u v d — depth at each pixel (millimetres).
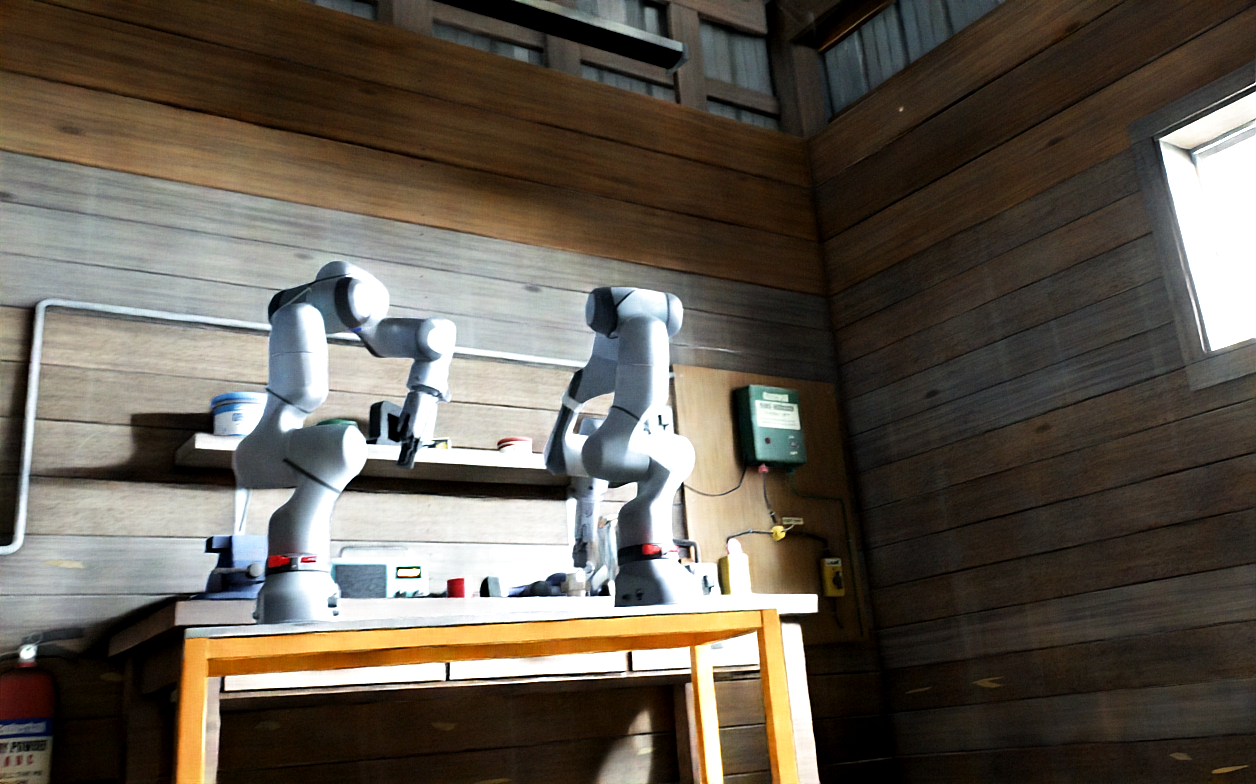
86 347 3035
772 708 2278
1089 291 3705
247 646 1987
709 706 2595
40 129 3146
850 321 4563
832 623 4125
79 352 3022
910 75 4465
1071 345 3736
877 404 4392
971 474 3993
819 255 4727
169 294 3201
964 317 4104
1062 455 3709
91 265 3115
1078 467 3657
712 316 4297
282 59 3637
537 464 3447
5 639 2728
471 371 3654
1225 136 3561
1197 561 3310
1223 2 3455
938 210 4265
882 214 4495
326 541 2248
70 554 2861
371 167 3685
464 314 3707
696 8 5001
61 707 2746
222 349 3234
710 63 5054
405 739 3174
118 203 3201
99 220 3158
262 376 3273
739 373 4255
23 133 3118
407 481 3417
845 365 4556
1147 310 3534
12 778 2523
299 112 3606
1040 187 3909
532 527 3599
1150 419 3480
